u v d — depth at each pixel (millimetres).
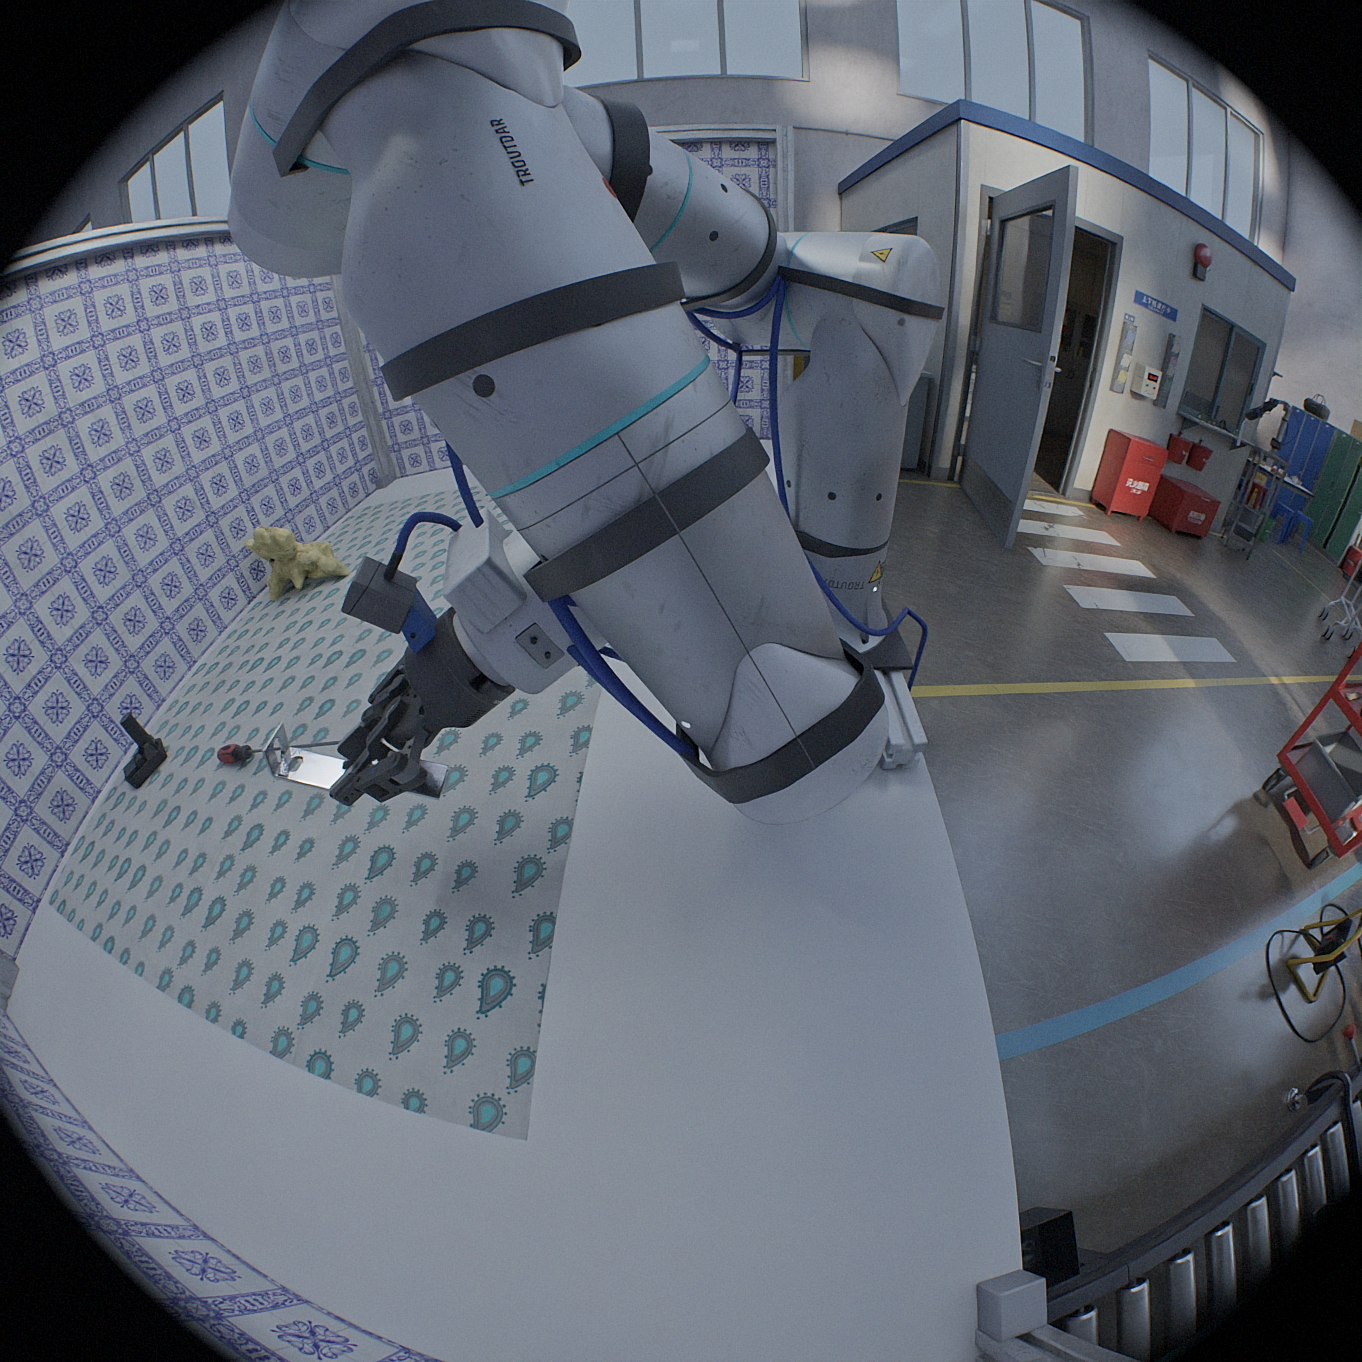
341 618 746
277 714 572
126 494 468
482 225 89
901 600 1974
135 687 539
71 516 357
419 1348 107
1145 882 990
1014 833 1171
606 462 146
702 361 152
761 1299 163
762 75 2530
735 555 183
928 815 441
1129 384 2362
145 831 406
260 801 459
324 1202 178
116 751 489
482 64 58
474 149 74
